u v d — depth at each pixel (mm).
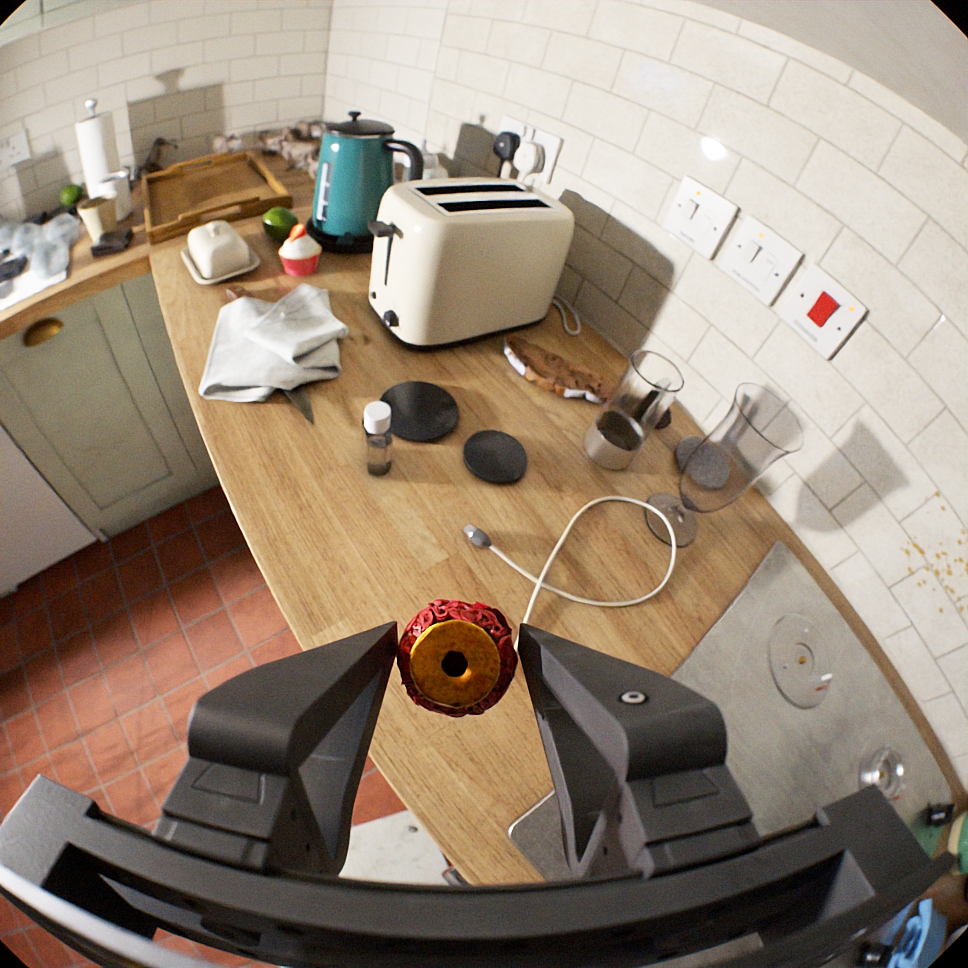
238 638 1149
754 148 381
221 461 446
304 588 392
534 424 565
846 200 328
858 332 390
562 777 90
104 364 771
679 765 61
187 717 983
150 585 1158
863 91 238
